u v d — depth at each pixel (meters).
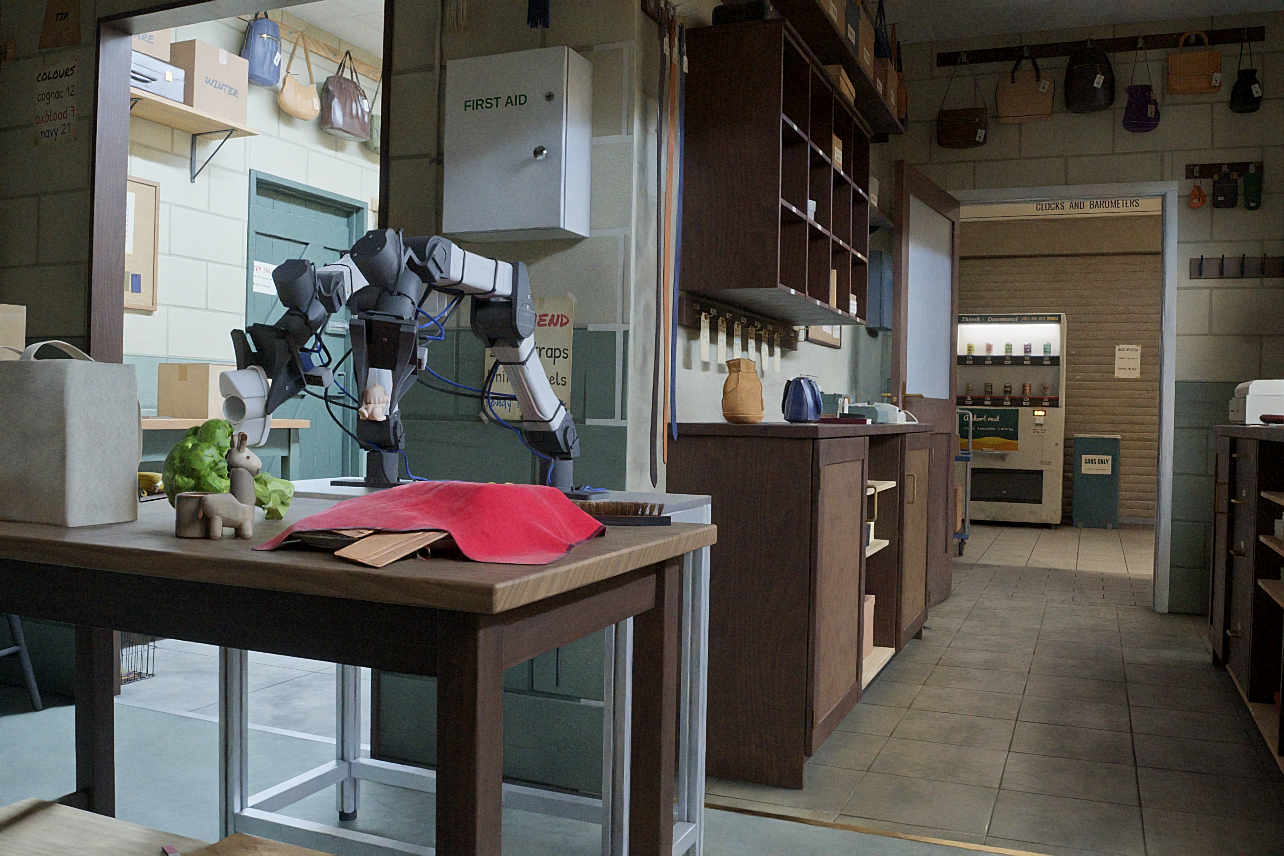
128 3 3.179
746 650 2.703
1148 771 2.805
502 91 2.508
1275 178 4.981
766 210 2.742
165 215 4.678
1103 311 9.721
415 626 1.129
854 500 3.067
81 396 1.409
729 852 2.259
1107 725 3.235
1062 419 9.040
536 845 2.275
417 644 1.128
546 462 1.966
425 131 2.768
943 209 5.246
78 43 3.257
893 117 4.276
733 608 2.716
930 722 3.257
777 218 2.731
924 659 4.112
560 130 2.451
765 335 3.421
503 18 2.680
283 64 5.335
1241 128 5.035
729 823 2.422
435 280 1.558
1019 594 5.673
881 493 3.856
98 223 3.231
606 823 1.739
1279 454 3.098
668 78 2.739
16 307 1.611
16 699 3.237
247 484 1.314
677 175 2.812
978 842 2.325
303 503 1.812
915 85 5.628
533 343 1.849
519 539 1.252
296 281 1.682
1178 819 2.457
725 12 2.816
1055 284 9.880
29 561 1.358
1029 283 9.969
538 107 2.472
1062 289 9.860
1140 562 7.018
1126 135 5.234
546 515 1.331
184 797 2.482
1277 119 4.974
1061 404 9.041
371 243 1.478
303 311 1.725
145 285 4.569
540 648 1.236
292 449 4.648
